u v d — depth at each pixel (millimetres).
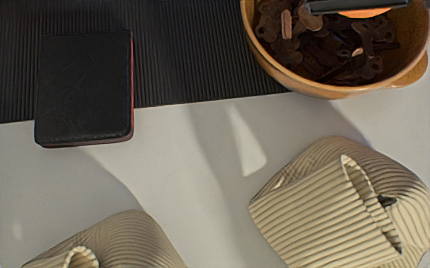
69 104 325
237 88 349
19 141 331
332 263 254
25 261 299
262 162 329
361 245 241
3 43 359
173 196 318
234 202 317
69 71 335
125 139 324
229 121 341
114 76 335
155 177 323
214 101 347
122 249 254
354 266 250
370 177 262
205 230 309
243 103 347
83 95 328
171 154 330
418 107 349
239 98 349
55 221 309
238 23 372
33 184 319
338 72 318
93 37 347
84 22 369
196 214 313
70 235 306
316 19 328
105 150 330
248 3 325
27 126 335
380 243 236
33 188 318
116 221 286
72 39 346
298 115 344
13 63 352
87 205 314
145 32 366
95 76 334
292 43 327
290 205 273
